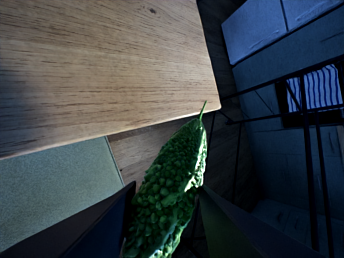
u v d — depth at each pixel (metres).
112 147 0.792
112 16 0.142
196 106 0.209
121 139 0.830
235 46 1.648
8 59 0.092
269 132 1.604
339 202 1.248
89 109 0.119
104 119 0.126
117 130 0.133
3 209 0.256
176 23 0.203
